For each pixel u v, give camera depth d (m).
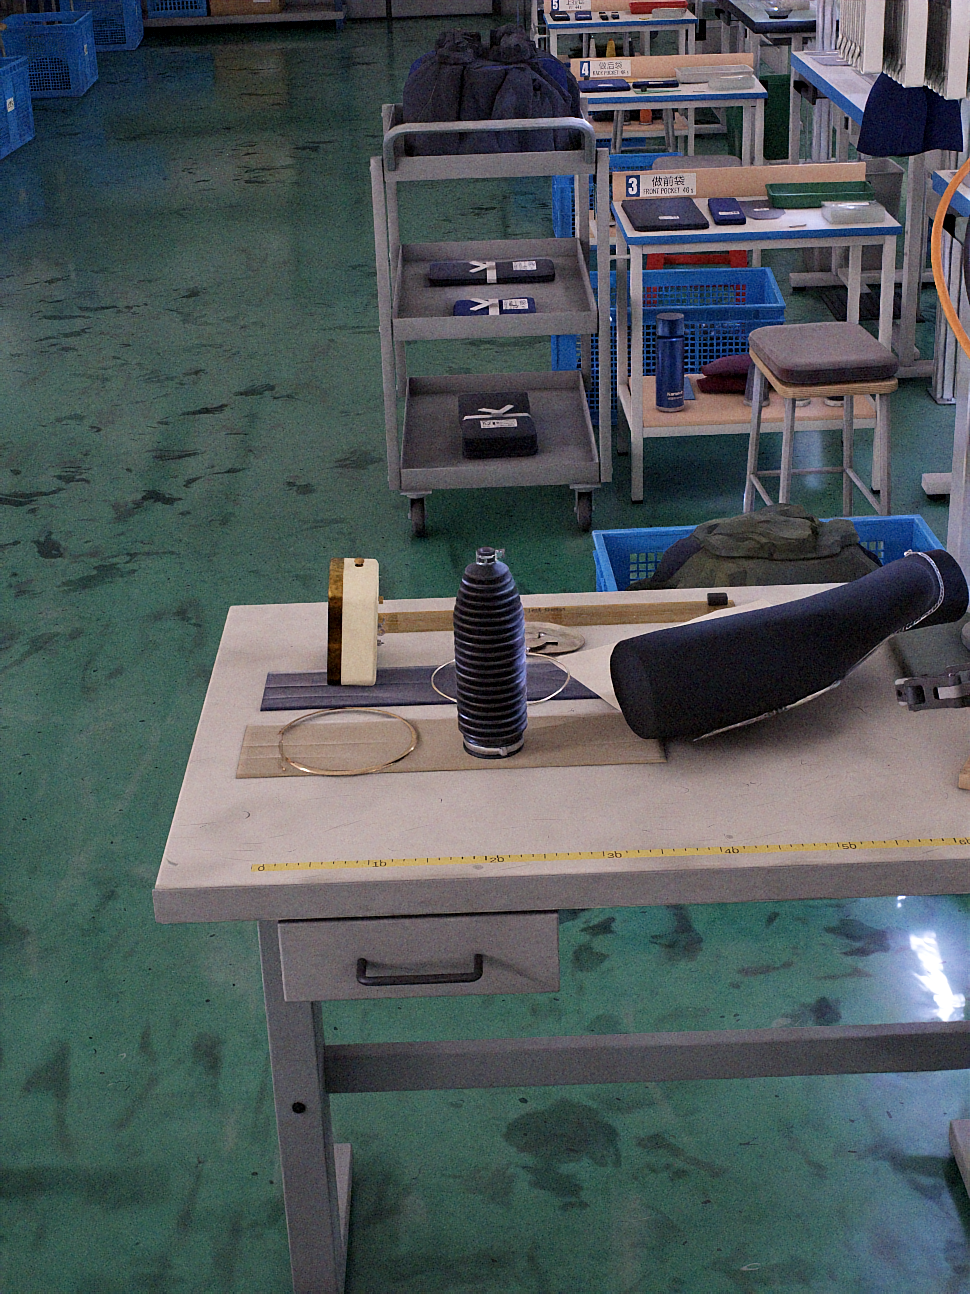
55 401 5.536
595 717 1.884
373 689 1.959
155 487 4.831
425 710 1.914
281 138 9.429
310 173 8.569
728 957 2.849
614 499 4.636
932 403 5.235
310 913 1.640
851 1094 2.547
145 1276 2.281
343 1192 2.338
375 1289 2.249
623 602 2.143
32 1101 2.593
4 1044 2.713
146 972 2.866
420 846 1.673
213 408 5.419
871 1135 2.469
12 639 4.002
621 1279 2.250
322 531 4.509
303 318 6.281
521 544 4.390
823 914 2.946
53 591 4.232
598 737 1.845
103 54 12.643
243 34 13.350
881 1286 2.223
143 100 10.731
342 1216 2.299
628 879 1.631
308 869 1.644
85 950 2.926
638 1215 2.349
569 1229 2.330
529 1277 2.258
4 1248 2.332
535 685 1.954
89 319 6.370
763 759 1.796
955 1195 2.360
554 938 1.659
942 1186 2.376
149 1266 2.296
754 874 1.631
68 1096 2.601
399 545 4.410
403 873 1.633
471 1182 2.415
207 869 1.650
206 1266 2.293
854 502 4.562
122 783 3.410
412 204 7.875
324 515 4.606
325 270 6.879
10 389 5.663
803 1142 2.462
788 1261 2.267
